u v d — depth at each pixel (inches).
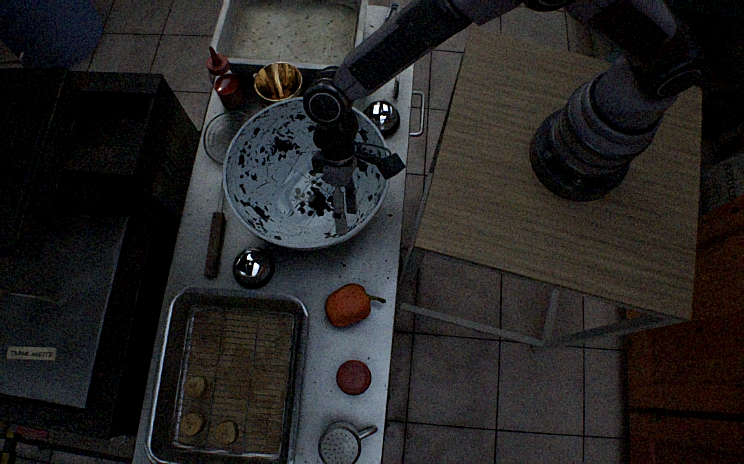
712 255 48.76
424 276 72.47
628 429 64.91
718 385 45.33
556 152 35.34
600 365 67.79
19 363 33.94
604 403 66.13
